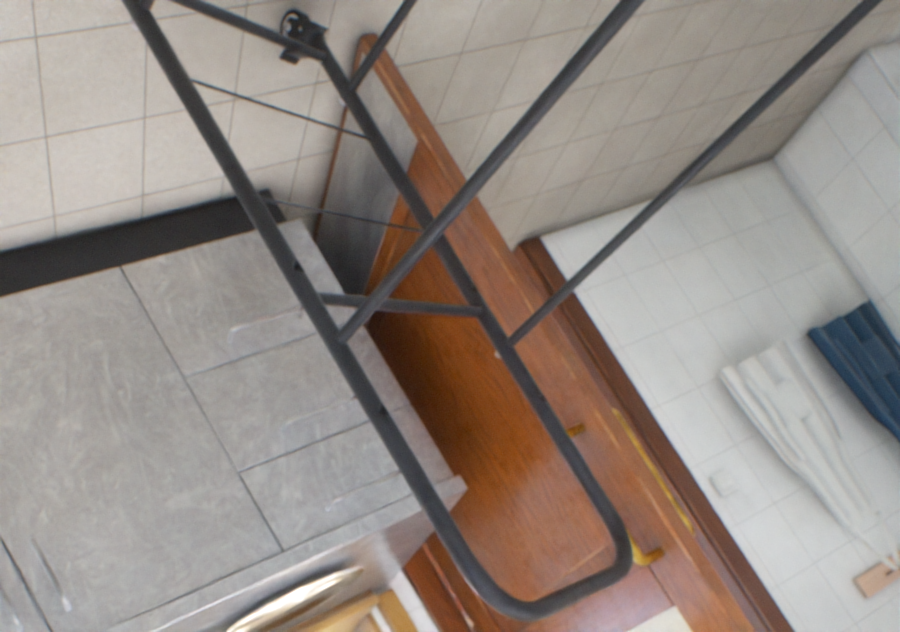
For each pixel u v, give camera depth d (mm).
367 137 1599
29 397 1699
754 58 2781
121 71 1589
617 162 2909
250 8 1615
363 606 2356
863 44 3109
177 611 1645
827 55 3035
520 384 1553
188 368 1822
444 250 1581
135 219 1942
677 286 3222
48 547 1621
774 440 3026
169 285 1869
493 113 2298
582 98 2459
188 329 1850
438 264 1918
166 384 1796
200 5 1398
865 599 3028
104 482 1692
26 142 1617
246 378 1856
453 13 1901
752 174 3537
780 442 3020
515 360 1552
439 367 2094
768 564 2949
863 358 3248
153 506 1707
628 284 3151
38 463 1664
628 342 3067
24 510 1629
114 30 1510
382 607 2425
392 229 2002
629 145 2849
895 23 3095
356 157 1997
